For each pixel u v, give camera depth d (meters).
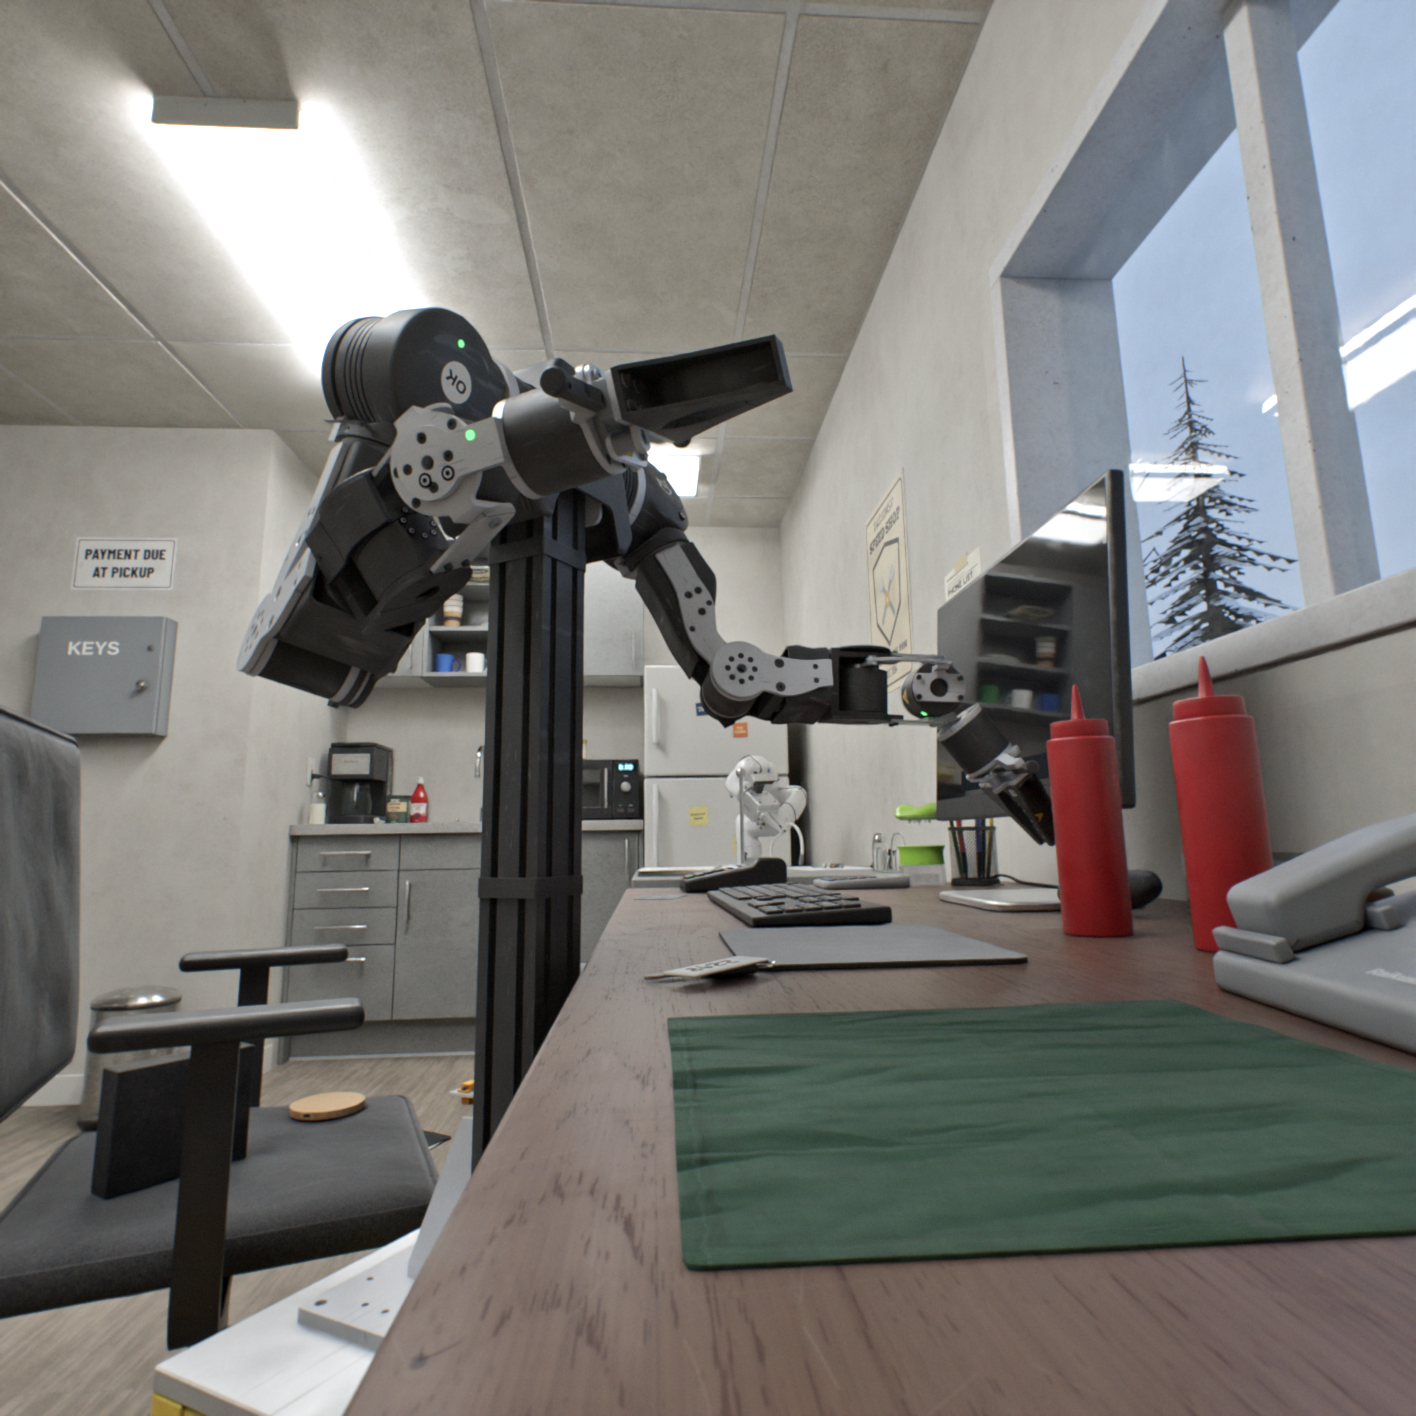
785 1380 0.135
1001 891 1.127
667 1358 0.141
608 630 4.041
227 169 1.998
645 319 2.696
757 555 4.484
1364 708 0.816
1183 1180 0.206
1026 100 1.545
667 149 2.036
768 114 1.942
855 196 2.195
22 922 0.953
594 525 0.853
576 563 0.790
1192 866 0.619
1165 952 0.608
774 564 4.482
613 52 1.784
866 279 2.521
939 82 1.867
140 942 3.008
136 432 3.333
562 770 0.746
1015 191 1.593
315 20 1.706
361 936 3.491
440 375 0.641
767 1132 0.244
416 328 0.623
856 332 2.789
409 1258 0.704
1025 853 1.559
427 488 0.479
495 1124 0.685
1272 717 0.937
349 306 2.511
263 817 3.281
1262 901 0.424
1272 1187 0.201
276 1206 0.902
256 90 1.862
